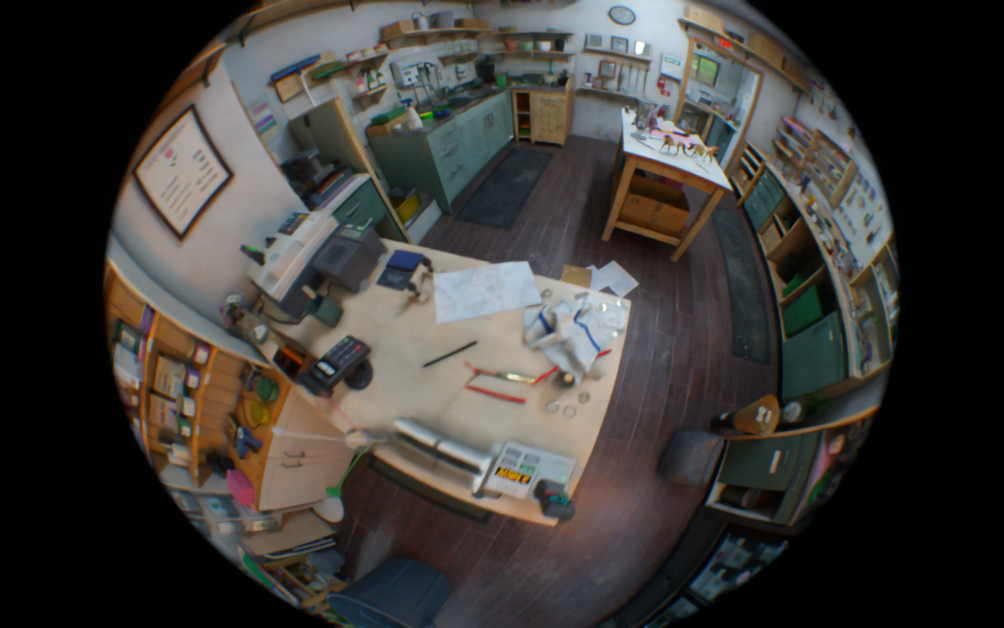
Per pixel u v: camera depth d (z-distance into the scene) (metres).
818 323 0.673
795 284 1.087
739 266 1.618
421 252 0.730
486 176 2.473
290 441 0.625
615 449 1.084
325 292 0.687
